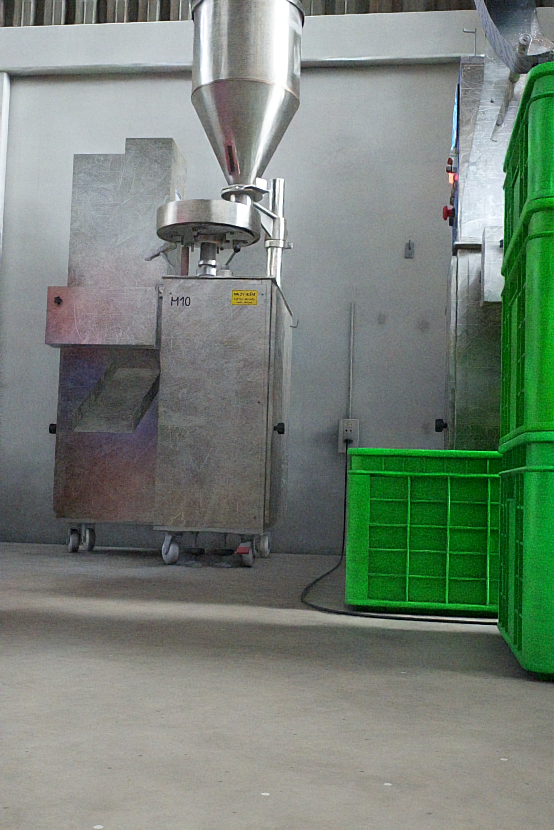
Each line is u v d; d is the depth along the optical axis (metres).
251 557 2.754
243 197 2.980
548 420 1.207
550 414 1.207
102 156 3.185
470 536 1.814
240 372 2.748
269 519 2.731
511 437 1.396
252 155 2.953
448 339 2.515
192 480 2.738
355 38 3.488
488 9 2.458
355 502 1.840
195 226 2.849
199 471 2.738
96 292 2.841
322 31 3.507
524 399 1.251
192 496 2.734
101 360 3.121
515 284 1.464
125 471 3.084
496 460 1.814
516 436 1.344
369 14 3.490
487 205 2.419
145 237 3.148
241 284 2.768
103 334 2.829
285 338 3.092
